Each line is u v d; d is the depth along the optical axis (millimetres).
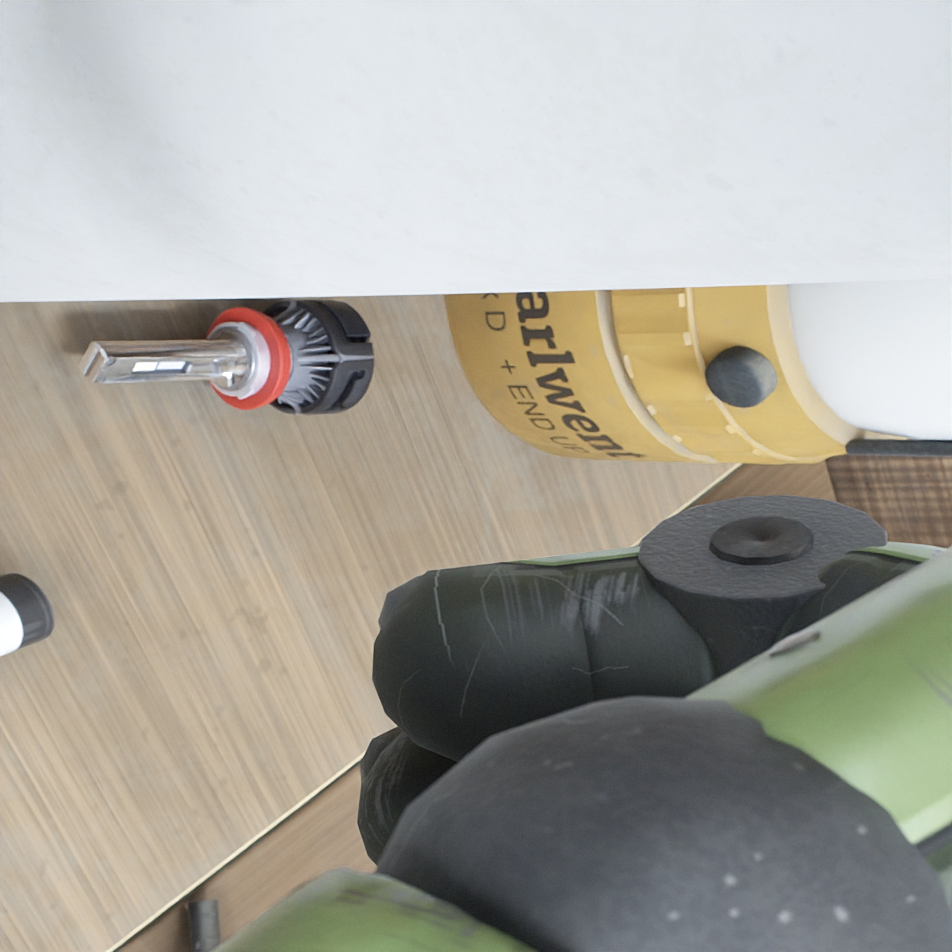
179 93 293
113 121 305
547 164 270
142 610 487
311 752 533
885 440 521
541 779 75
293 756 528
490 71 261
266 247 319
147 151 306
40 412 461
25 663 465
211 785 509
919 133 238
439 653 126
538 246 292
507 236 291
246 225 314
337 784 630
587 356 527
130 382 477
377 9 265
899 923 74
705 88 247
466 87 265
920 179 246
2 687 462
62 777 476
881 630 81
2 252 354
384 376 536
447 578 129
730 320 501
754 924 72
